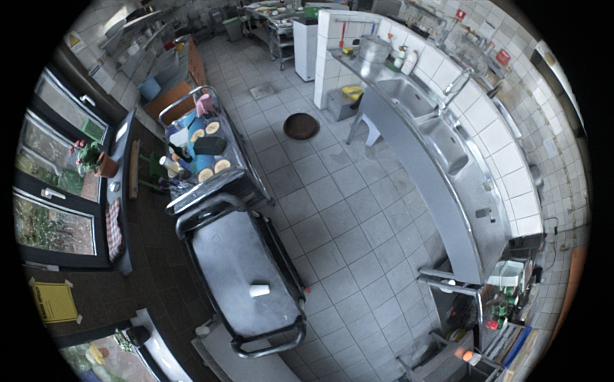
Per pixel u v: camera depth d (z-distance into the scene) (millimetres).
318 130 1843
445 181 762
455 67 586
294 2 1461
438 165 771
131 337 266
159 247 823
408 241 1498
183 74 1039
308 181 1676
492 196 716
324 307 1348
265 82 2115
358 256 1476
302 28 1253
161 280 691
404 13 1377
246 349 793
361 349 1187
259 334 643
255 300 699
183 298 788
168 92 1050
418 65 875
